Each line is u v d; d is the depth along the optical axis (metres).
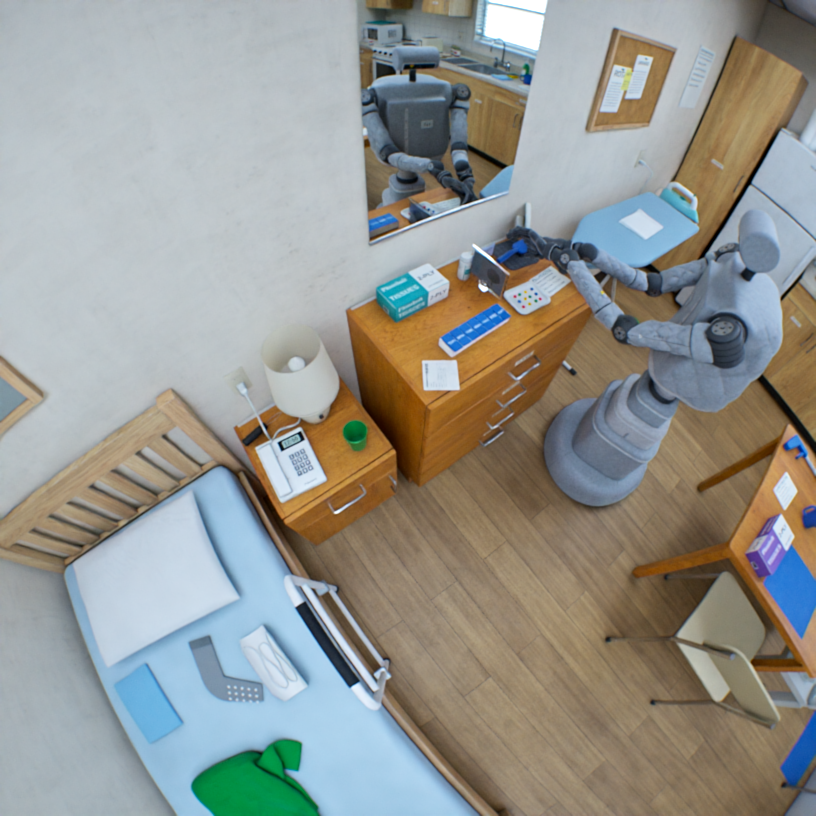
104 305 0.680
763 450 1.340
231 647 1.018
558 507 1.800
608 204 1.785
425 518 1.772
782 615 0.838
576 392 2.119
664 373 1.054
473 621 1.547
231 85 0.513
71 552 1.093
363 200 0.943
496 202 1.269
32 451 0.757
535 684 1.399
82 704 0.792
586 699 1.347
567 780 1.150
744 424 2.042
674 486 1.844
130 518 1.225
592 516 1.775
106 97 0.382
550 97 0.964
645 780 1.094
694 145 1.727
